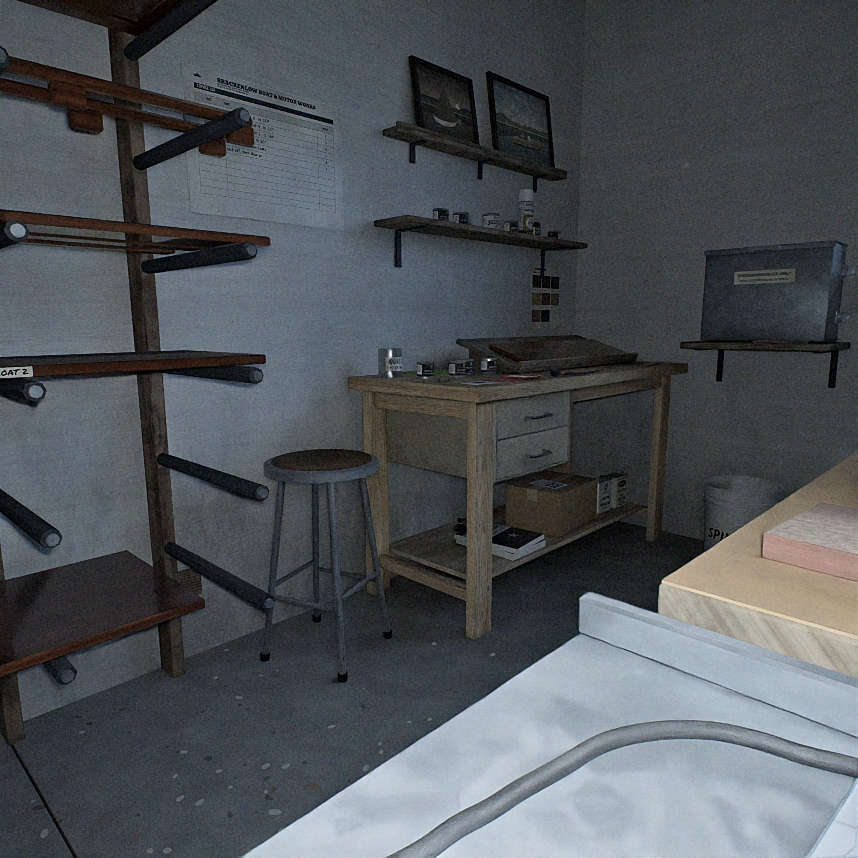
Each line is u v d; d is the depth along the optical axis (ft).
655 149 9.644
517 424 6.929
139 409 5.868
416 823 0.716
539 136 9.484
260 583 7.030
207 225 6.127
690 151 9.291
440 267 8.476
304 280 6.982
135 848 4.138
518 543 7.750
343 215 7.253
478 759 0.820
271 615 6.379
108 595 4.578
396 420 7.691
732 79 8.781
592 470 11.115
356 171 7.312
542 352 8.431
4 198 4.942
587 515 8.980
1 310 5.013
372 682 6.031
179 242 4.346
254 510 6.867
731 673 0.960
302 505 7.315
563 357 8.430
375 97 7.383
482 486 6.593
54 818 4.424
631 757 0.822
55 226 3.606
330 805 0.744
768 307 8.144
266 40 6.339
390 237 7.793
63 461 5.460
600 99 10.157
